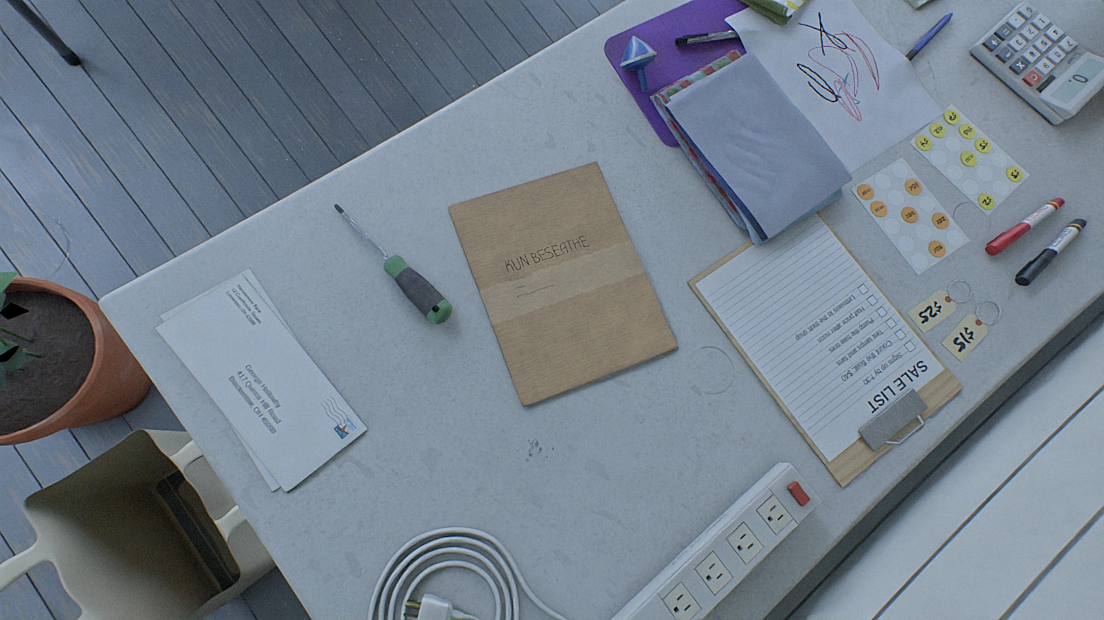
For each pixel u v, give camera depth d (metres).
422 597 0.637
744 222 0.791
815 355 0.766
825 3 0.911
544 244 0.752
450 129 0.779
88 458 1.288
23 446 1.279
